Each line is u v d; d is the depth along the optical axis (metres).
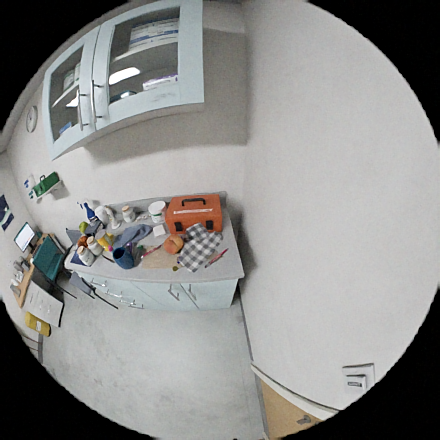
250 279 0.774
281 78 0.208
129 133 0.513
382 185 0.077
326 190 0.198
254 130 0.498
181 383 0.439
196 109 0.421
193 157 0.664
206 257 0.549
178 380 0.462
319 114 0.158
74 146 0.302
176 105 0.293
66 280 0.966
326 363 0.089
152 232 0.668
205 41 0.239
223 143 0.632
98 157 0.541
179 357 0.664
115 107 0.242
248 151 0.624
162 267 0.503
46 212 0.624
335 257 0.177
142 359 0.569
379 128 0.052
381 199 0.081
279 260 0.412
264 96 0.332
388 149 0.051
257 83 0.340
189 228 0.623
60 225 0.776
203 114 0.523
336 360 0.071
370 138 0.075
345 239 0.156
